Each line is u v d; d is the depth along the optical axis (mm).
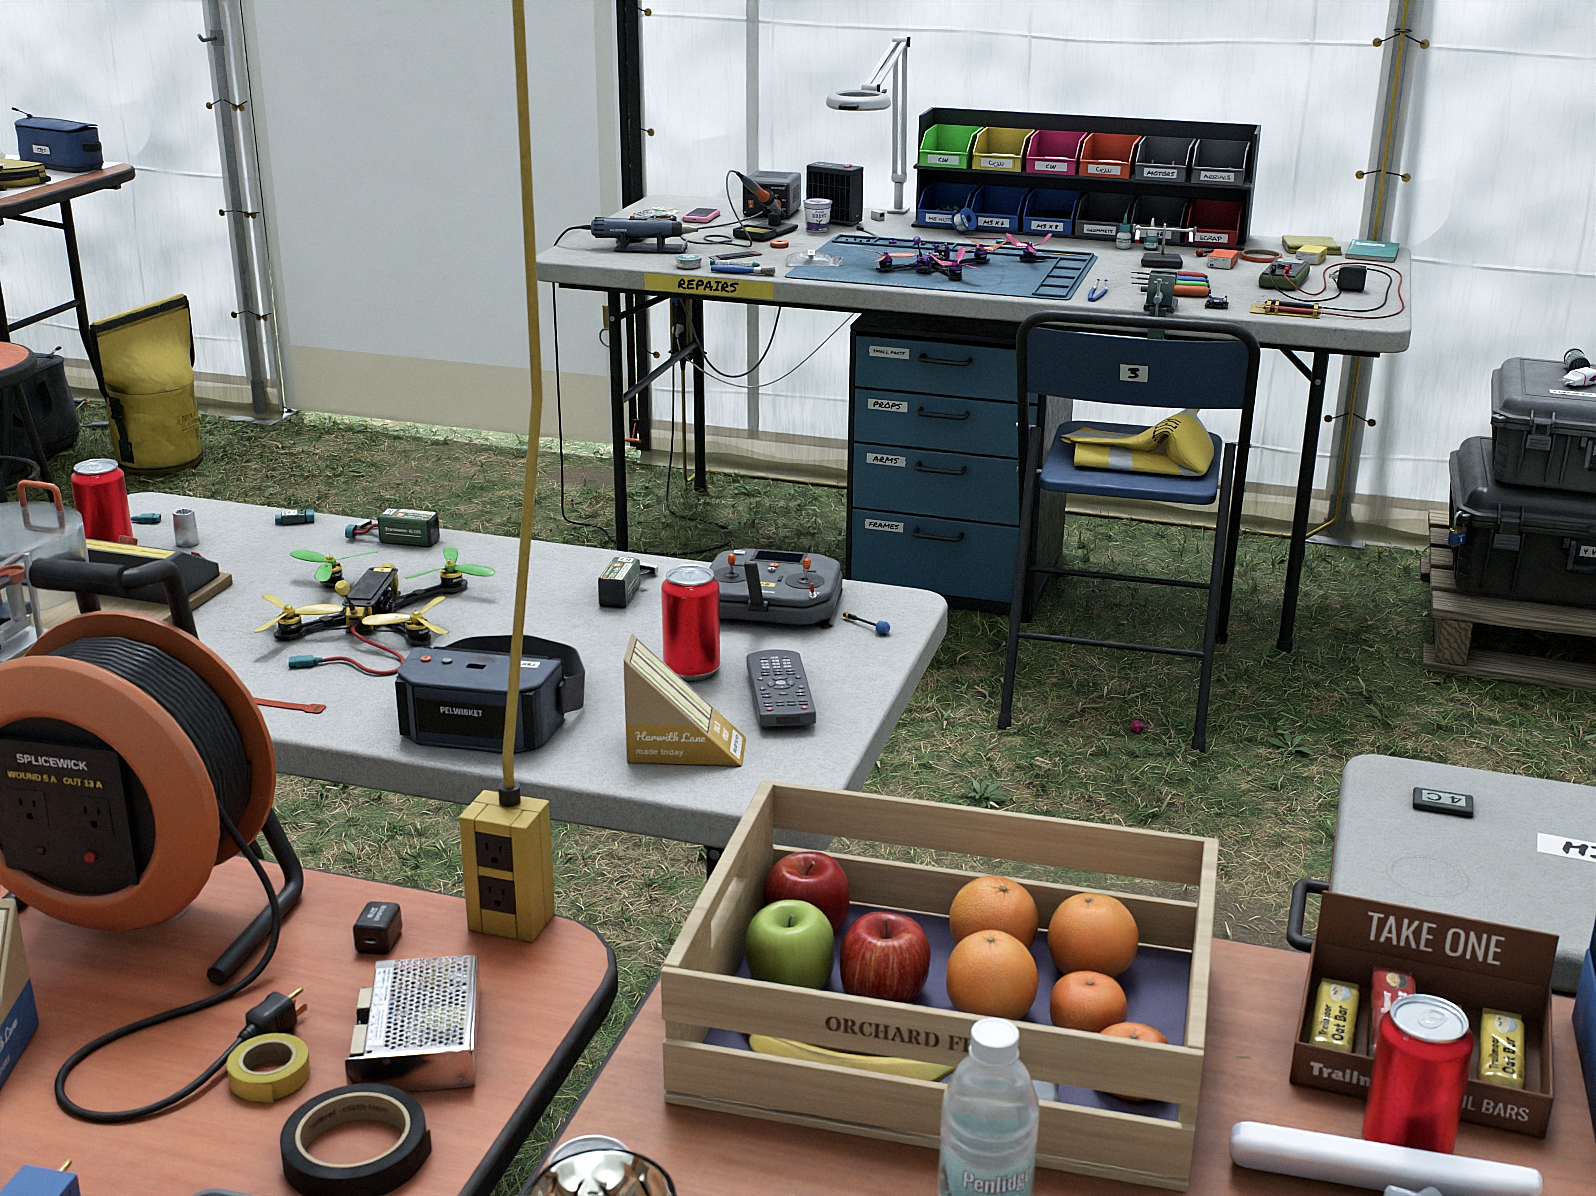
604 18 4544
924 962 1502
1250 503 4528
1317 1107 1424
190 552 2441
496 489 4772
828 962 1522
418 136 4817
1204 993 1350
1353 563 4309
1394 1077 1327
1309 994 1552
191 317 5245
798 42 4424
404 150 4845
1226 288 3764
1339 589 4203
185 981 1566
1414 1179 1307
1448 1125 1333
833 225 4287
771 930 1512
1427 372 4283
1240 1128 1340
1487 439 4016
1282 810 3291
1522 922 1783
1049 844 1588
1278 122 4168
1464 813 1963
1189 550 4414
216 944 1616
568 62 4616
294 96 4879
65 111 5106
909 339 3879
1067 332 3332
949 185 4364
